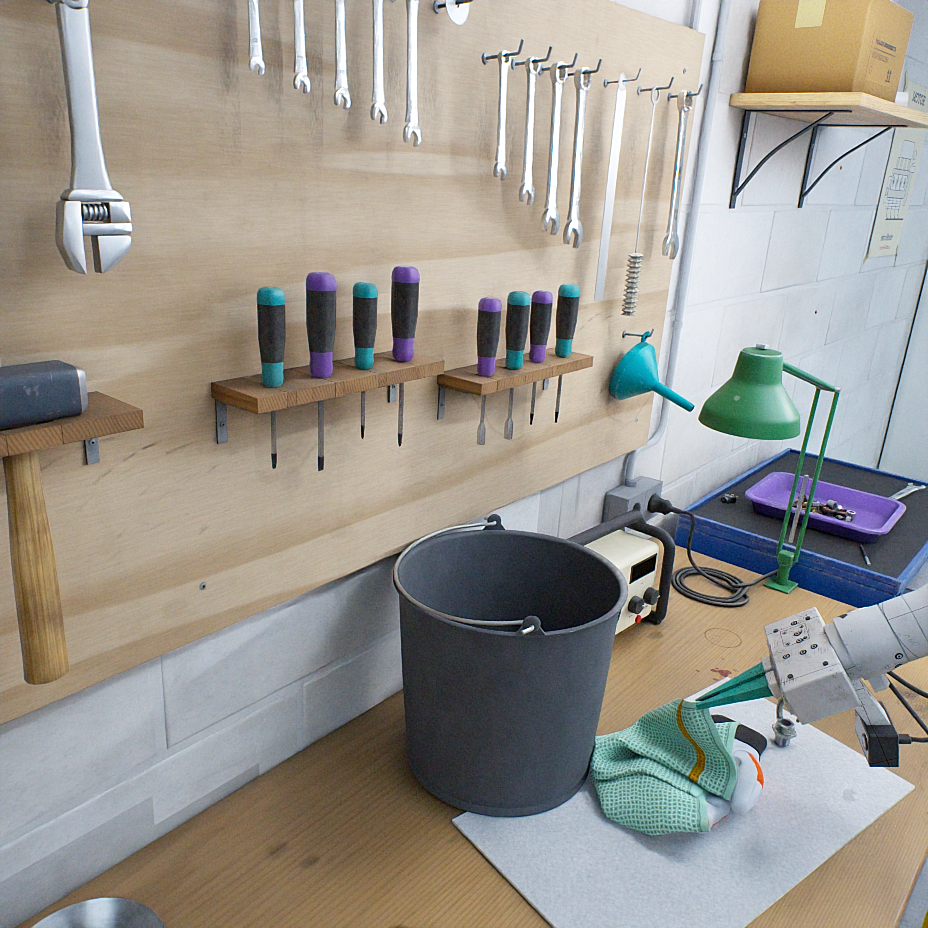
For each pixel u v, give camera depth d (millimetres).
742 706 1270
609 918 897
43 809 852
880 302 2862
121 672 831
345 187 889
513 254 1145
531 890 925
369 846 976
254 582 935
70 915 832
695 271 1693
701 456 1978
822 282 2334
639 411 1569
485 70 1008
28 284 668
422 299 1027
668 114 1366
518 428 1267
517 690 950
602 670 1012
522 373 1105
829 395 2684
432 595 1166
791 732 1175
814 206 2126
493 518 1185
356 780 1078
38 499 663
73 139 632
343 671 1160
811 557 1679
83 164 639
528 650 931
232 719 1024
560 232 1217
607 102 1223
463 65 977
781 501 1957
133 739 916
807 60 1525
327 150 859
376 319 894
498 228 1105
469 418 1165
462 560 1185
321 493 980
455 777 1018
